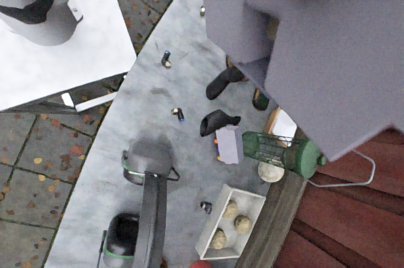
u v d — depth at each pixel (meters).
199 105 0.375
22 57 0.306
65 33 0.330
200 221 0.409
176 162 0.360
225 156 0.377
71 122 0.857
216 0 0.055
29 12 0.226
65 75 0.357
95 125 0.929
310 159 0.270
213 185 0.418
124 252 0.214
